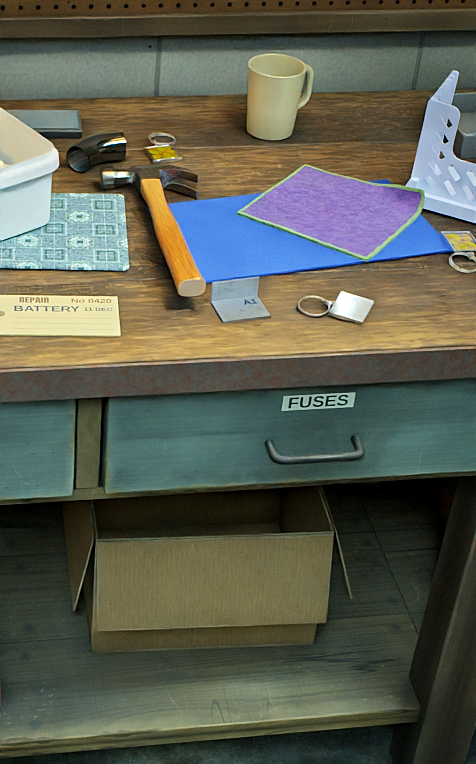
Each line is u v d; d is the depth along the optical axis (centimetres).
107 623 219.6
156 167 195.3
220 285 174.4
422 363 171.5
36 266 179.6
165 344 168.7
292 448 180.4
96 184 197.4
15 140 188.3
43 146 183.1
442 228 192.4
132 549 215.0
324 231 188.6
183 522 253.0
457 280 182.4
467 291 180.4
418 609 240.9
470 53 223.2
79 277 179.2
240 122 214.0
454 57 223.3
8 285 177.3
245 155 205.9
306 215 191.5
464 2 216.0
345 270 183.2
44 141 182.5
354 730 244.7
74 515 230.7
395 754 237.9
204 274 180.0
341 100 221.2
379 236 188.2
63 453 175.5
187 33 211.7
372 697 225.4
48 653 229.6
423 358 171.0
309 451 181.1
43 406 170.4
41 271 179.9
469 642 212.8
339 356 169.0
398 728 235.5
